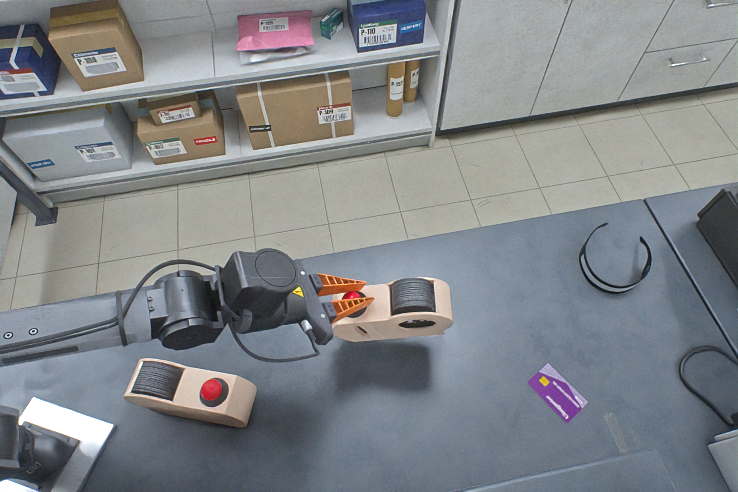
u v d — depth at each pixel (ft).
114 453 2.628
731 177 6.997
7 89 5.396
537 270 3.137
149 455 2.620
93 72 5.403
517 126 7.531
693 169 7.076
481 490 1.824
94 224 6.730
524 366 2.831
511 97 6.780
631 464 1.864
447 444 2.628
